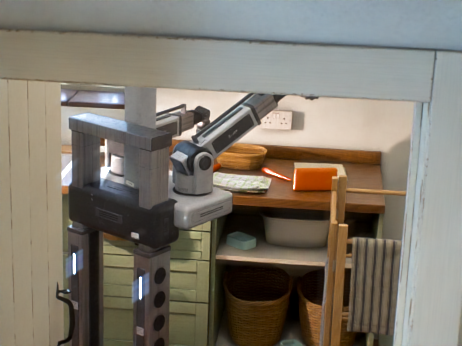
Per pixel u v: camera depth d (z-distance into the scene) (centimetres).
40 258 313.1
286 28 193.1
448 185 197.1
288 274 543.5
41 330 319.2
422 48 191.8
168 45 194.6
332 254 392.5
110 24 196.0
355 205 465.1
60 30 197.2
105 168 440.8
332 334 398.9
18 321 294.8
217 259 493.4
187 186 411.1
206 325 490.8
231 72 194.9
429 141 195.1
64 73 198.0
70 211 422.2
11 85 275.2
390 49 191.1
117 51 195.8
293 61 193.3
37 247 309.2
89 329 434.2
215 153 414.4
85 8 195.6
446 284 202.5
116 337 497.5
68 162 523.8
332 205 424.3
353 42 192.7
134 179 412.9
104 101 531.2
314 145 524.4
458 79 191.4
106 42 195.6
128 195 406.0
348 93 194.0
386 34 191.7
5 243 278.7
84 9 195.7
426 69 191.4
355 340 518.2
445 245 200.4
